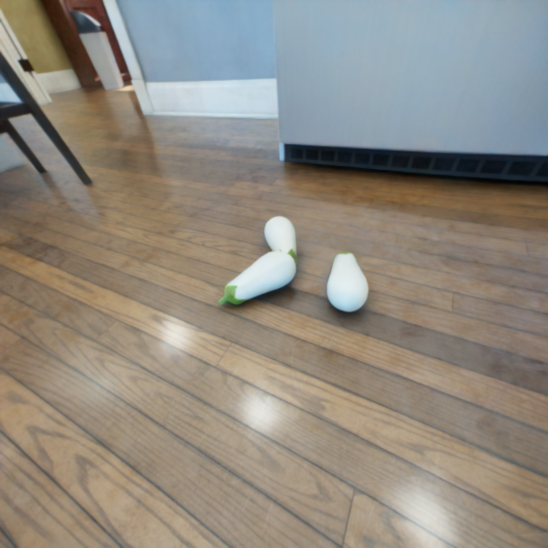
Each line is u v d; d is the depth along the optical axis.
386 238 0.671
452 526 0.295
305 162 1.027
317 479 0.332
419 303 0.514
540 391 0.384
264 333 0.497
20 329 0.562
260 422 0.386
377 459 0.341
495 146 0.715
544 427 0.353
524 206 0.712
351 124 0.831
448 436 0.353
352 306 0.478
